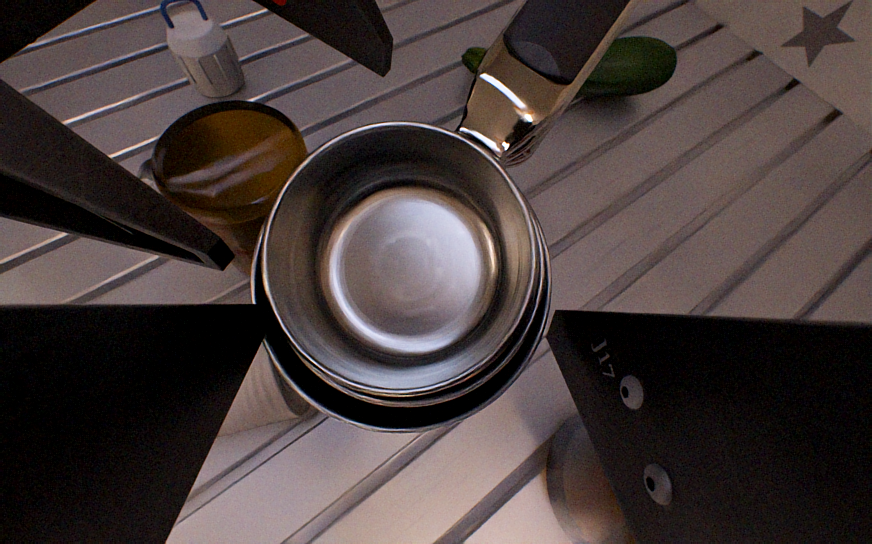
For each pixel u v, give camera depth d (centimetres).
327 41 12.2
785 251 32.4
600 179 33.8
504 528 22.6
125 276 27.1
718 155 36.2
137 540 5.5
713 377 5.1
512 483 24.7
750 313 29.8
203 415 7.3
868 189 36.1
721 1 43.4
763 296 30.5
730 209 33.7
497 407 25.3
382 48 11.5
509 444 24.5
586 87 35.0
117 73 33.8
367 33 11.3
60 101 32.1
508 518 22.9
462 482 23.4
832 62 38.8
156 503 5.9
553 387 26.2
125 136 31.2
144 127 31.7
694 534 5.4
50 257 26.7
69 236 27.9
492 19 41.3
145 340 5.6
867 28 35.7
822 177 36.2
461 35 39.8
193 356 6.9
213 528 21.4
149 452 5.7
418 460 23.7
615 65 33.6
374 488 23.5
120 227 8.0
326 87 35.3
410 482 23.2
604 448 7.8
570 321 9.5
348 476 23.0
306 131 33.6
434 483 23.2
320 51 37.1
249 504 22.0
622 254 30.9
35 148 6.4
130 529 5.4
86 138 30.8
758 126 38.2
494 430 24.7
